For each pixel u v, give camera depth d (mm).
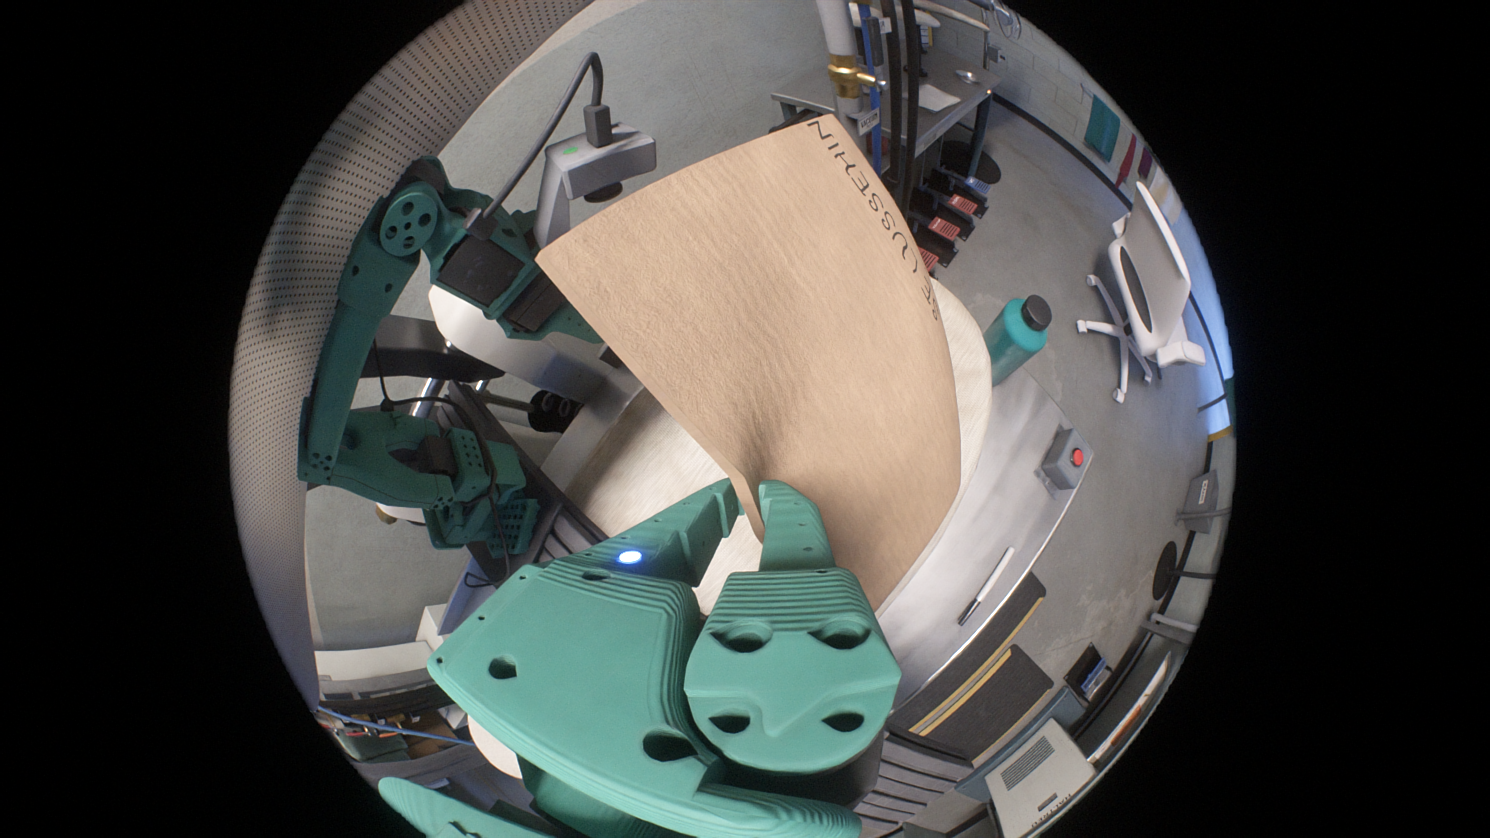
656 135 655
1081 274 1022
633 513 338
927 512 181
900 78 311
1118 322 858
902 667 431
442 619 623
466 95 99
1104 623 763
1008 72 809
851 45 216
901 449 160
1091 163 883
